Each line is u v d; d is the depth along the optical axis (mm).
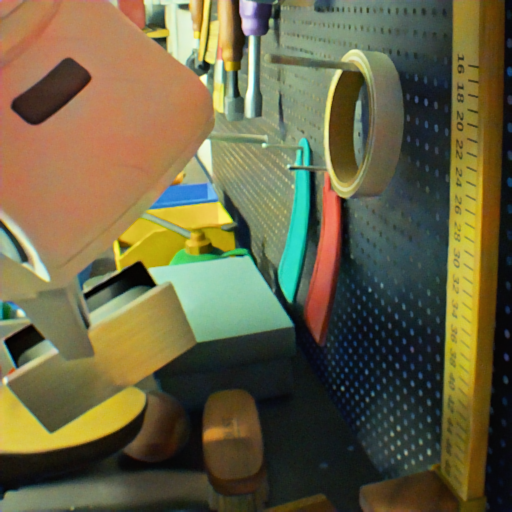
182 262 820
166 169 172
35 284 231
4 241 153
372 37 472
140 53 183
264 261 878
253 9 703
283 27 702
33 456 387
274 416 600
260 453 488
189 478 507
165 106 175
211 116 188
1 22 161
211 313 656
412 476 342
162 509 467
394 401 472
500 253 328
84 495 476
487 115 307
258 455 485
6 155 153
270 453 543
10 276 225
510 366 322
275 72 747
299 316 721
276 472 517
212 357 603
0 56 164
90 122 165
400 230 445
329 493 491
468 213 320
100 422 422
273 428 581
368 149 413
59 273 151
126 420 425
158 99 176
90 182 156
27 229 145
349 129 491
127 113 170
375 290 496
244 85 922
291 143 700
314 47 603
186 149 179
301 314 712
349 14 513
